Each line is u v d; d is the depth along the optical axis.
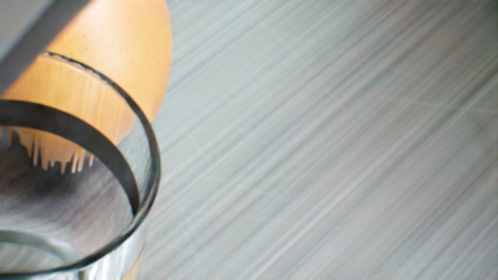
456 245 0.288
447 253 0.286
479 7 0.341
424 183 0.298
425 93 0.317
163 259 0.273
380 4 0.335
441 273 0.283
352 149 0.302
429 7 0.337
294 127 0.303
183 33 0.317
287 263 0.278
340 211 0.289
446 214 0.293
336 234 0.285
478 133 0.311
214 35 0.318
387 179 0.297
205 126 0.299
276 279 0.275
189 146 0.294
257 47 0.318
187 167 0.290
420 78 0.320
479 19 0.338
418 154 0.304
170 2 0.323
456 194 0.298
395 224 0.289
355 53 0.322
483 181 0.302
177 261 0.273
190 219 0.281
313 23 0.327
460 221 0.293
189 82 0.307
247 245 0.279
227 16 0.323
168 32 0.274
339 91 0.313
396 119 0.310
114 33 0.259
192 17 0.321
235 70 0.312
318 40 0.323
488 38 0.333
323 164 0.297
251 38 0.320
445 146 0.307
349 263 0.280
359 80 0.316
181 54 0.312
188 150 0.293
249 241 0.280
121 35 0.260
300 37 0.323
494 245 0.290
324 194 0.292
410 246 0.286
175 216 0.281
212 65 0.312
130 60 0.261
